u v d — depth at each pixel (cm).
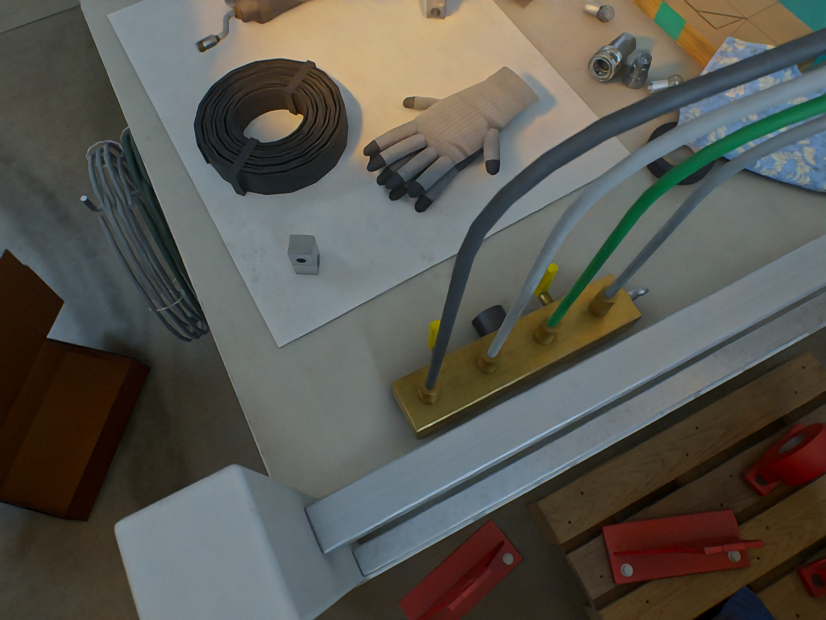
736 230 70.5
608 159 74.6
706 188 41.6
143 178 104.4
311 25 84.9
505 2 86.2
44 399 156.2
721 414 136.8
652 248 49.3
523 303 44.2
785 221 70.8
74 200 181.2
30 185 183.8
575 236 70.7
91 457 140.4
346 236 71.0
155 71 82.1
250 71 76.3
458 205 72.4
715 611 133.6
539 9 85.5
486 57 81.7
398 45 83.0
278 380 64.4
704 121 27.8
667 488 144.3
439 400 58.6
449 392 58.9
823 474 131.9
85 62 203.6
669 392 52.9
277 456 61.2
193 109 79.2
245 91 75.1
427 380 53.1
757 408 137.2
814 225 70.5
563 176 73.7
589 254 69.7
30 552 141.7
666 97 23.1
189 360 160.0
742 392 138.7
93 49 205.9
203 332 122.1
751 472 129.5
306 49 83.1
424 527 48.9
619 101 78.6
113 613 136.1
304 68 76.2
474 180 73.8
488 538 139.6
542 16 85.0
